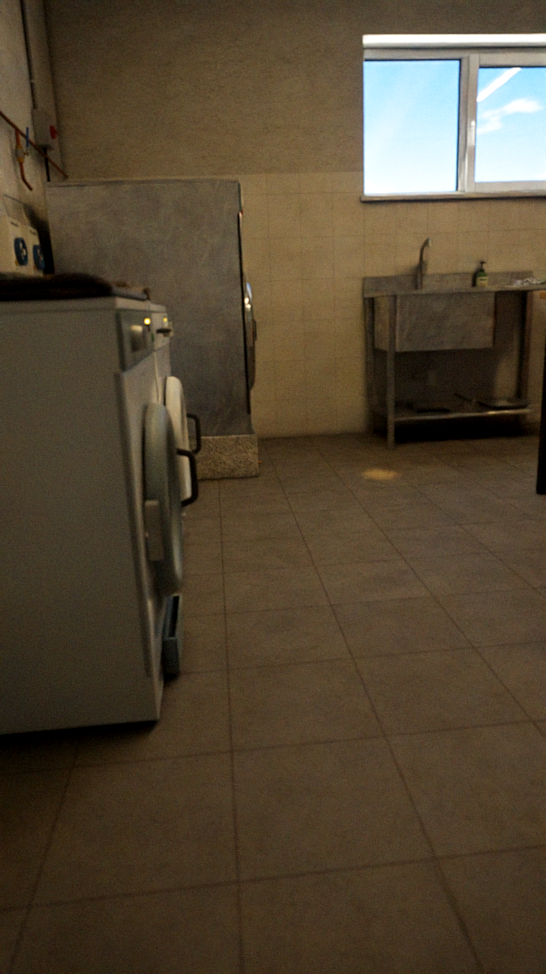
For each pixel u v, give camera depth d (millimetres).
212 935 887
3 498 1192
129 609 1272
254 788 1158
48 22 3643
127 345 1187
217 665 1569
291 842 1037
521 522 2493
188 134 3857
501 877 958
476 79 4099
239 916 913
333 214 4052
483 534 2381
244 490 3108
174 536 1662
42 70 3493
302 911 917
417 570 2082
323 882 962
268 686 1472
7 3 2909
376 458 3653
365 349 4284
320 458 3711
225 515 2735
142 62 3739
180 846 1038
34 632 1264
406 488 3025
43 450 1178
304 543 2367
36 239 2828
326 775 1183
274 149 3925
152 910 928
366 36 3835
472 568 2080
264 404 4308
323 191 4013
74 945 881
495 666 1514
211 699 1431
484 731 1286
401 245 4141
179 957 859
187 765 1225
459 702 1383
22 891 968
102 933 897
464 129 4187
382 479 3202
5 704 1296
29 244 2714
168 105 3808
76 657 1286
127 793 1159
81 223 2998
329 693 1435
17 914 931
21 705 1300
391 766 1199
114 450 1191
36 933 901
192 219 3041
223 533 2512
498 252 4213
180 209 3025
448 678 1473
